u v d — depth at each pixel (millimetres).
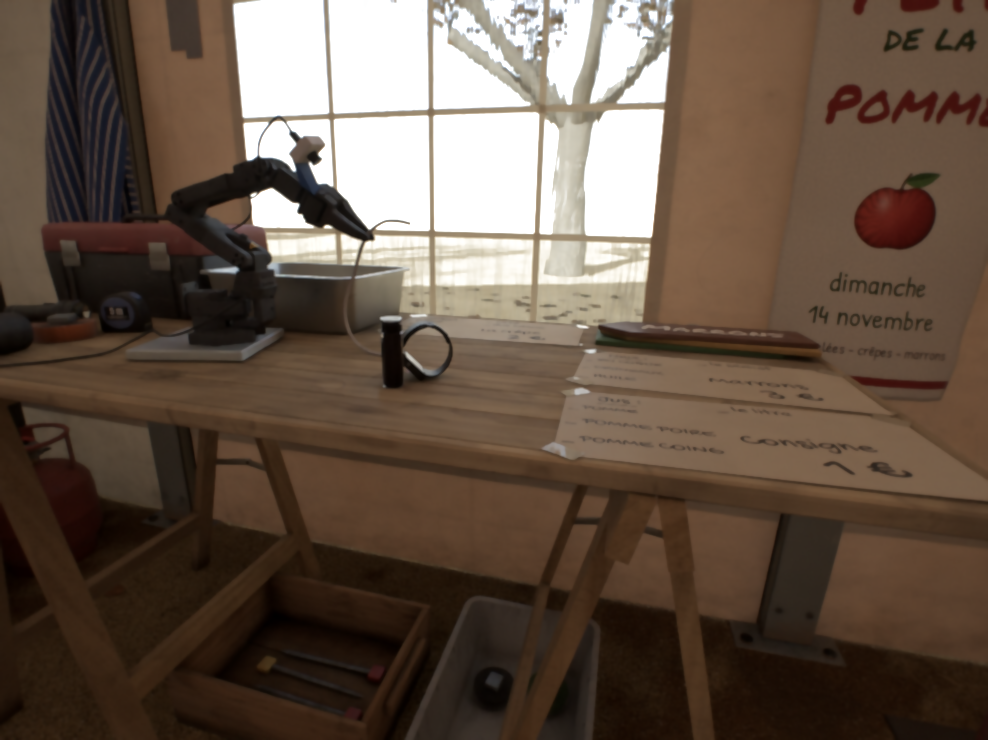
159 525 1569
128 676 821
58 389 558
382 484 1405
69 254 972
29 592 1270
